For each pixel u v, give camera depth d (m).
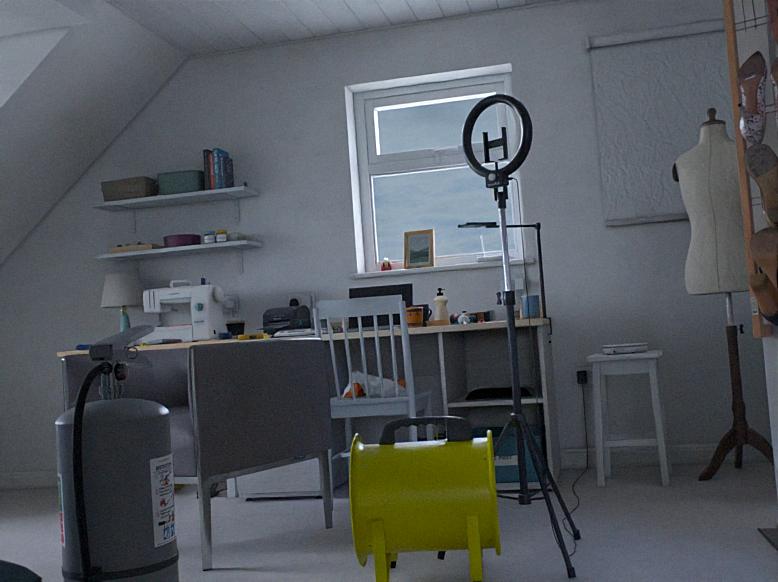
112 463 1.569
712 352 4.389
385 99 4.993
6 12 3.965
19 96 4.285
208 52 5.031
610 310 4.506
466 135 2.940
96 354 1.640
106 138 5.096
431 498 2.518
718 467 3.940
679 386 4.418
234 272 4.969
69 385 3.331
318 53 4.904
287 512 3.872
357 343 4.716
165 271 5.063
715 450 4.356
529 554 2.852
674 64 4.461
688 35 4.452
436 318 4.190
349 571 2.800
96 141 5.046
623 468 4.405
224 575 2.862
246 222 4.964
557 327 4.562
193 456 2.971
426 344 4.633
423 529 2.530
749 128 2.500
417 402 3.935
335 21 4.688
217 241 4.801
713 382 4.383
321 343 3.518
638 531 3.060
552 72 4.614
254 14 4.509
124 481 1.573
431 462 2.566
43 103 4.454
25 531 3.864
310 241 4.876
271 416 3.236
